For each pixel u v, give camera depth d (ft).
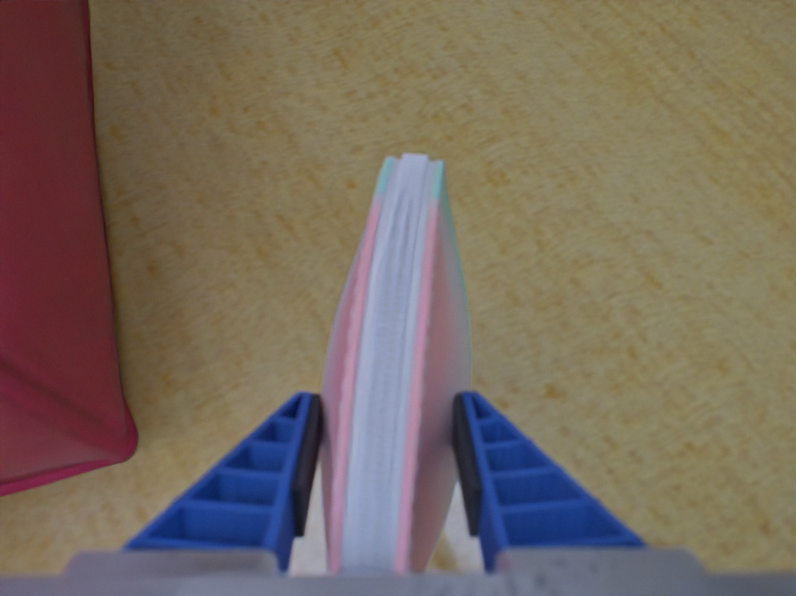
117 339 0.914
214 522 0.328
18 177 0.685
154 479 0.832
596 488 0.813
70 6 1.061
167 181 1.025
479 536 0.363
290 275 0.950
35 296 0.650
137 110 1.086
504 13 1.157
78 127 0.944
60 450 0.734
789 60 1.094
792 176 0.998
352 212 0.992
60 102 0.896
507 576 0.220
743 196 0.986
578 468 0.824
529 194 0.997
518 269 0.944
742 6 1.148
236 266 0.958
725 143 1.027
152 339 0.913
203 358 0.899
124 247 0.977
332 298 0.932
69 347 0.706
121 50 1.144
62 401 0.679
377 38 1.140
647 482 0.815
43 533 0.808
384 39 1.139
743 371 0.871
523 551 0.286
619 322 0.905
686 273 0.934
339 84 1.099
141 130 1.068
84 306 0.777
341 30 1.150
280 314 0.924
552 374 0.877
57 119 0.859
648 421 0.847
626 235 0.963
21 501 0.825
